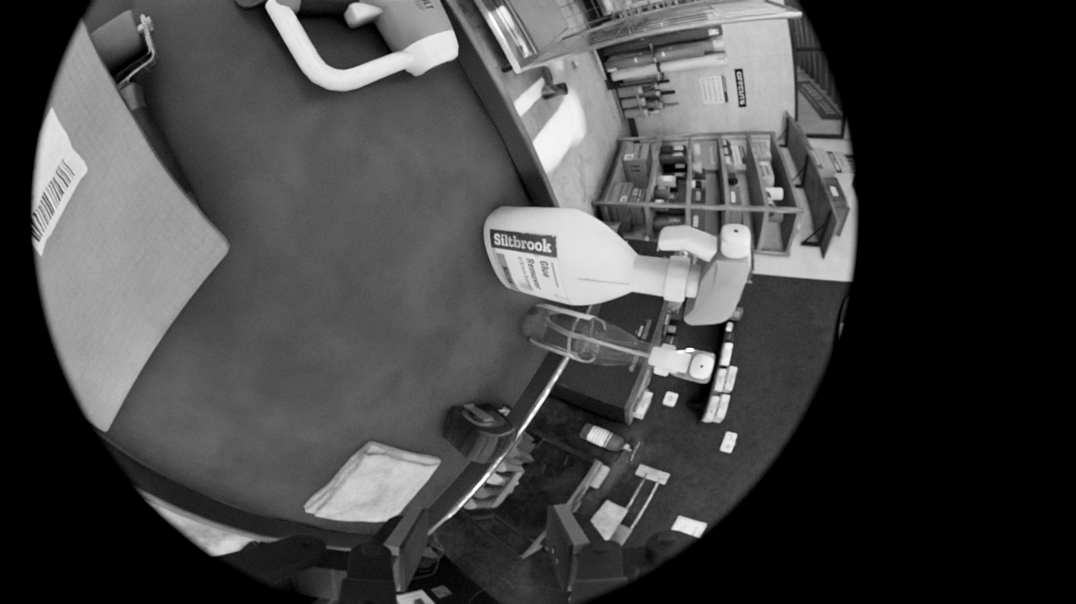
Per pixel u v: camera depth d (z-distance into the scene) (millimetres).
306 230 181
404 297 232
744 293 1275
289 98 167
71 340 55
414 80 229
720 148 1805
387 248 221
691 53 1823
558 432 1483
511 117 270
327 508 164
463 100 264
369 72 178
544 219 233
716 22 594
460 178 265
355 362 204
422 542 58
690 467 755
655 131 3124
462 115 264
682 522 506
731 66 1787
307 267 182
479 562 857
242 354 149
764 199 1194
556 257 219
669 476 800
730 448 649
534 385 360
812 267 864
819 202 895
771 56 1299
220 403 132
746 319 1145
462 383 280
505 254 266
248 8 125
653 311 1353
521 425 319
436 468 263
